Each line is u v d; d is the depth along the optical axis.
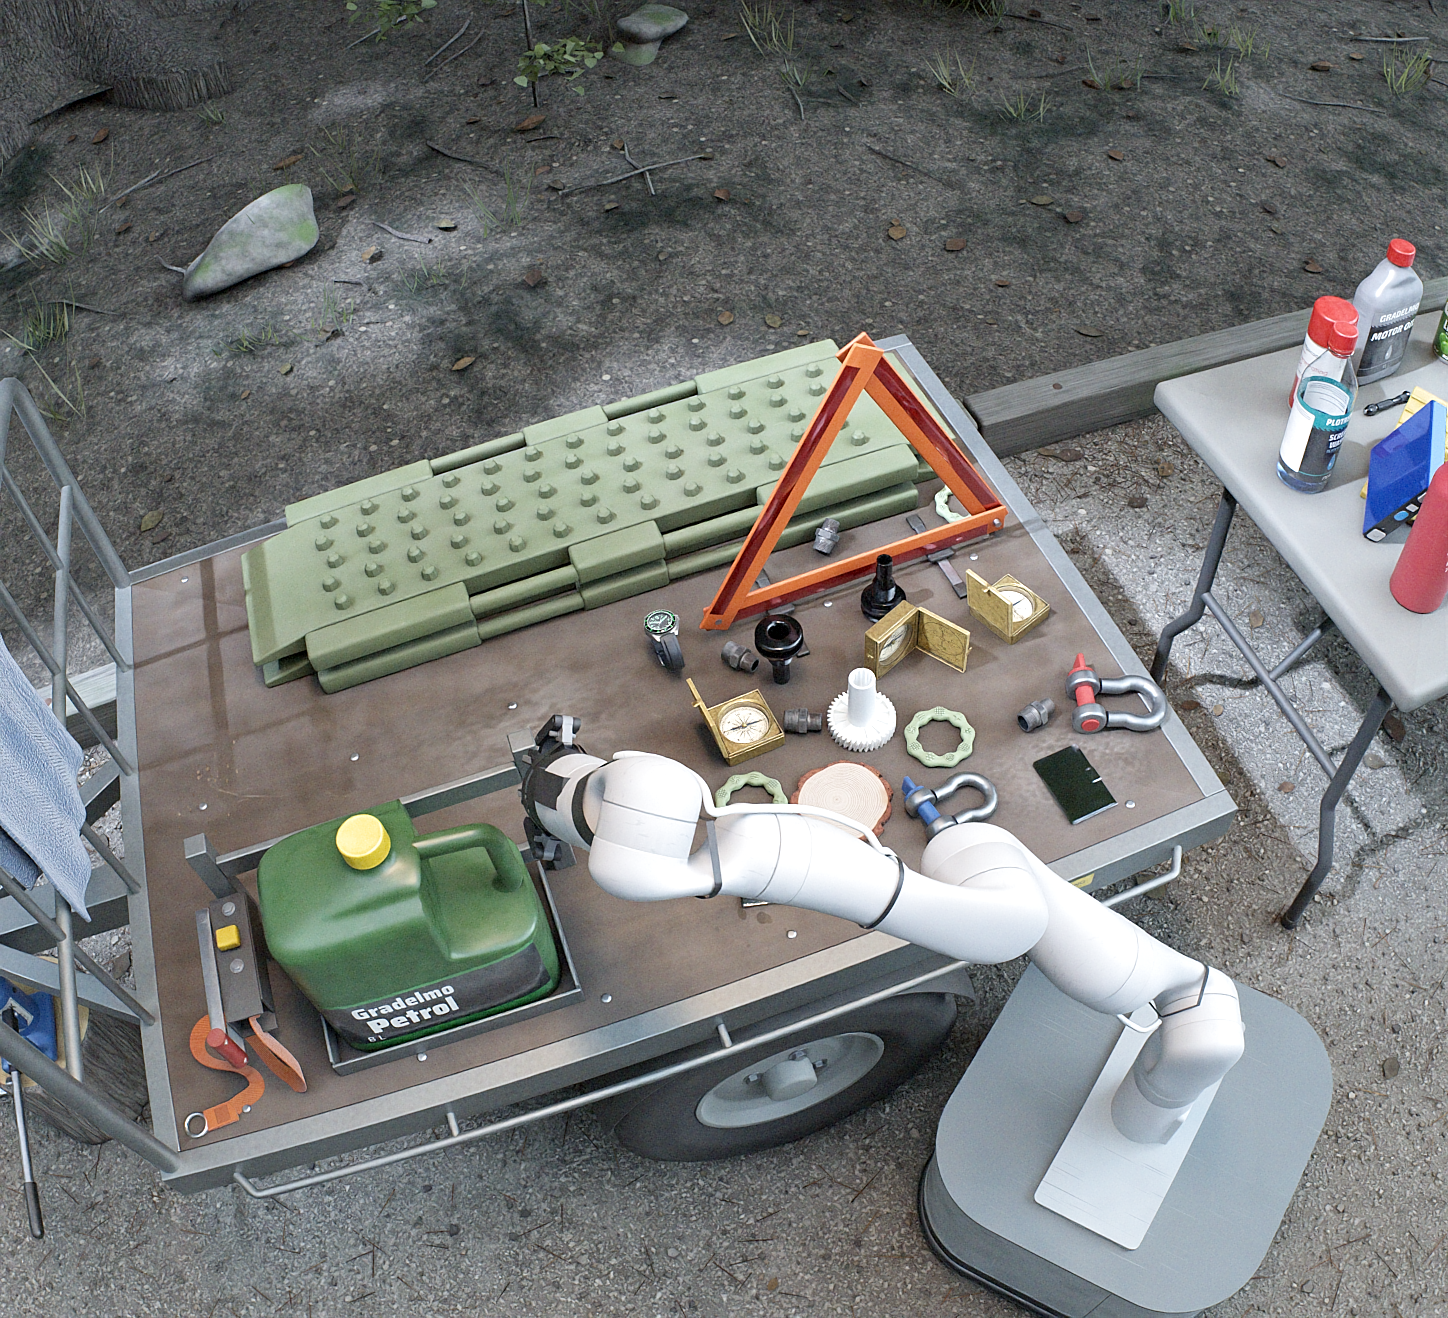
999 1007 1.934
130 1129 1.131
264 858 1.186
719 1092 1.649
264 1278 1.708
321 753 1.562
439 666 1.637
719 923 1.384
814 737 1.529
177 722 1.608
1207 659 2.325
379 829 1.131
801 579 1.618
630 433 1.765
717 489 1.683
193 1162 1.226
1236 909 2.000
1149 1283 1.369
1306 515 1.528
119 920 1.582
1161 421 2.744
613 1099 1.475
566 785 1.004
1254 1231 1.393
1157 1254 1.392
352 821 1.138
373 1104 1.267
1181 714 2.250
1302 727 1.779
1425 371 1.698
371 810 1.211
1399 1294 1.558
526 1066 1.289
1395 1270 1.583
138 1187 1.800
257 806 1.517
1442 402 1.512
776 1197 1.770
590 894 1.416
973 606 1.604
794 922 1.378
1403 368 1.704
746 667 1.580
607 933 1.384
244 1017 1.172
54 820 1.205
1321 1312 1.563
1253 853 2.062
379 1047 1.291
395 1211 1.778
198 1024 1.322
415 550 1.631
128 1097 1.838
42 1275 1.694
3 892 1.566
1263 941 1.958
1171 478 2.630
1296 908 1.917
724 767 1.511
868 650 1.544
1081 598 1.633
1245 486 1.571
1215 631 2.366
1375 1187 1.672
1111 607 2.420
